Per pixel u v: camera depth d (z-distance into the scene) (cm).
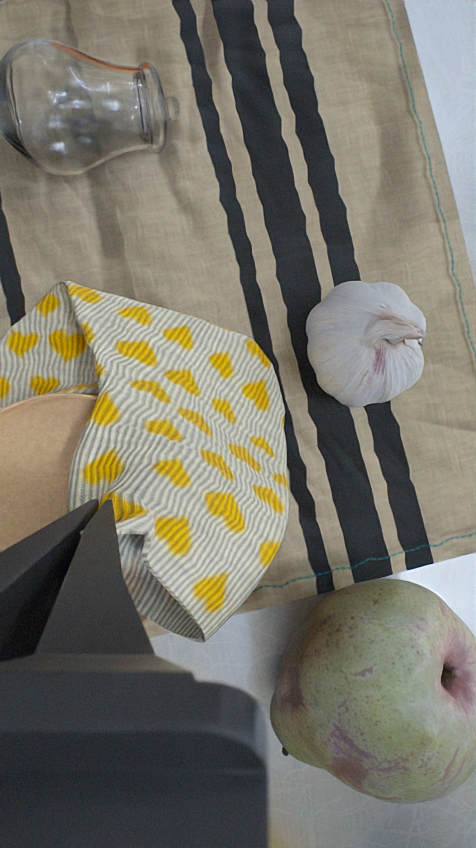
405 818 22.2
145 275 22.5
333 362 19.6
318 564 22.4
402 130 23.8
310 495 22.6
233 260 22.9
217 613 13.4
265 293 22.9
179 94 23.2
